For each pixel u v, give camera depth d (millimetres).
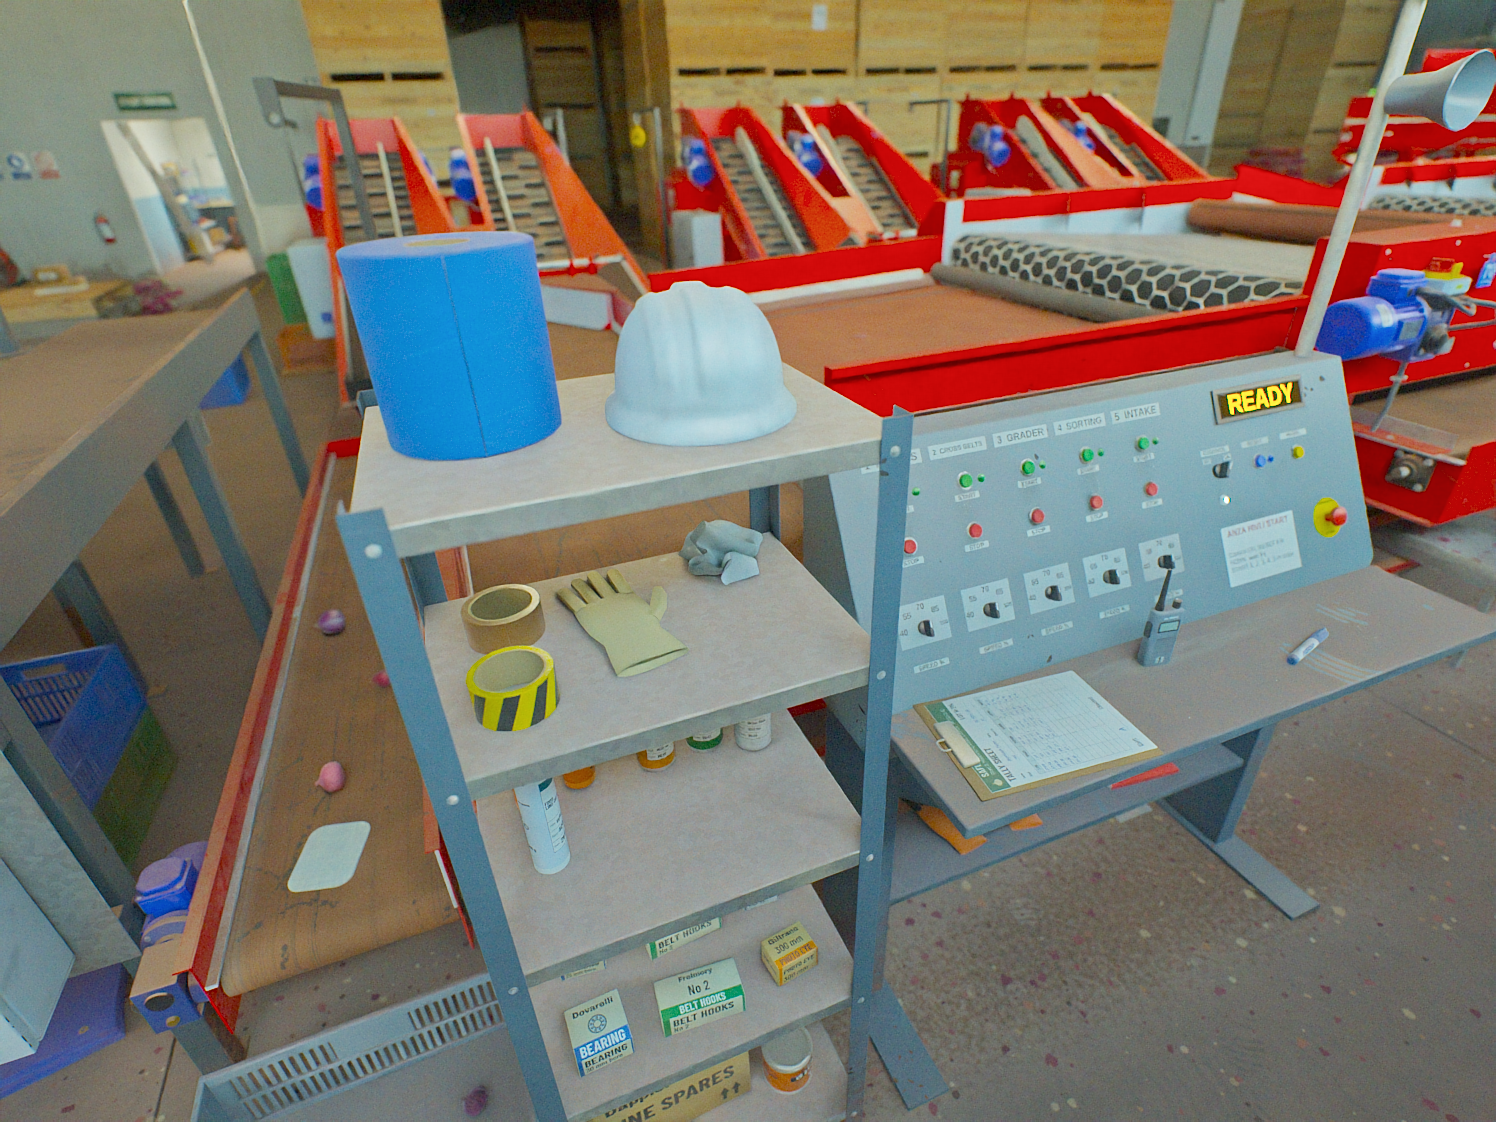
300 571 2624
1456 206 4323
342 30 9425
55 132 11533
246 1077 1529
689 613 1072
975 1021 1741
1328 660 1387
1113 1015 1741
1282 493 1582
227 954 1409
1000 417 1383
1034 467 1381
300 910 1485
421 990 1854
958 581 1341
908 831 1820
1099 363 2163
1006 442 1375
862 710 1342
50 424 1959
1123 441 1457
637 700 910
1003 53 13057
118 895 1387
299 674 2156
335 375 6957
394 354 740
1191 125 18723
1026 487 1388
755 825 1170
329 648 2263
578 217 5922
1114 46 13778
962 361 2020
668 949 1376
